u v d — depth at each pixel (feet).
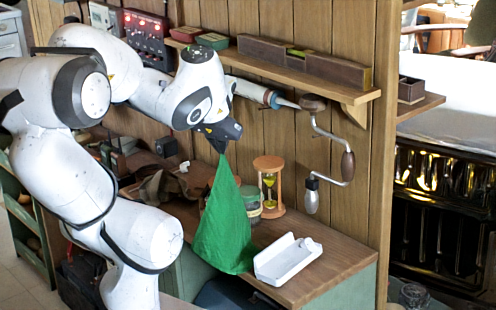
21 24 14.250
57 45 3.494
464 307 8.318
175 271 6.704
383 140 5.377
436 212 8.020
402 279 8.684
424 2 5.197
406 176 8.079
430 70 8.901
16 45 14.248
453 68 8.932
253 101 6.527
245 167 6.982
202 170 7.360
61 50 3.391
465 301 8.275
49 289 10.245
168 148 7.713
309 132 6.036
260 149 6.684
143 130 8.308
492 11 14.461
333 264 5.659
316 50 5.641
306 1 5.552
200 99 4.465
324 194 6.145
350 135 5.647
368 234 5.882
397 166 8.101
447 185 7.839
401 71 8.916
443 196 7.925
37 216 9.638
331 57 5.375
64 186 3.411
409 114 5.525
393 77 5.174
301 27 5.693
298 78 5.499
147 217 3.891
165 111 4.438
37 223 9.700
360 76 5.130
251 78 6.438
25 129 3.351
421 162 7.886
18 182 10.672
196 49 4.521
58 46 3.490
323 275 5.526
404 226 8.373
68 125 3.263
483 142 7.322
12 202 10.329
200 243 5.565
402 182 8.144
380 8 4.987
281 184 6.601
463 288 8.196
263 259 5.576
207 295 6.886
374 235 5.804
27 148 3.303
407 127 7.799
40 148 3.299
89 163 3.537
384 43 5.061
